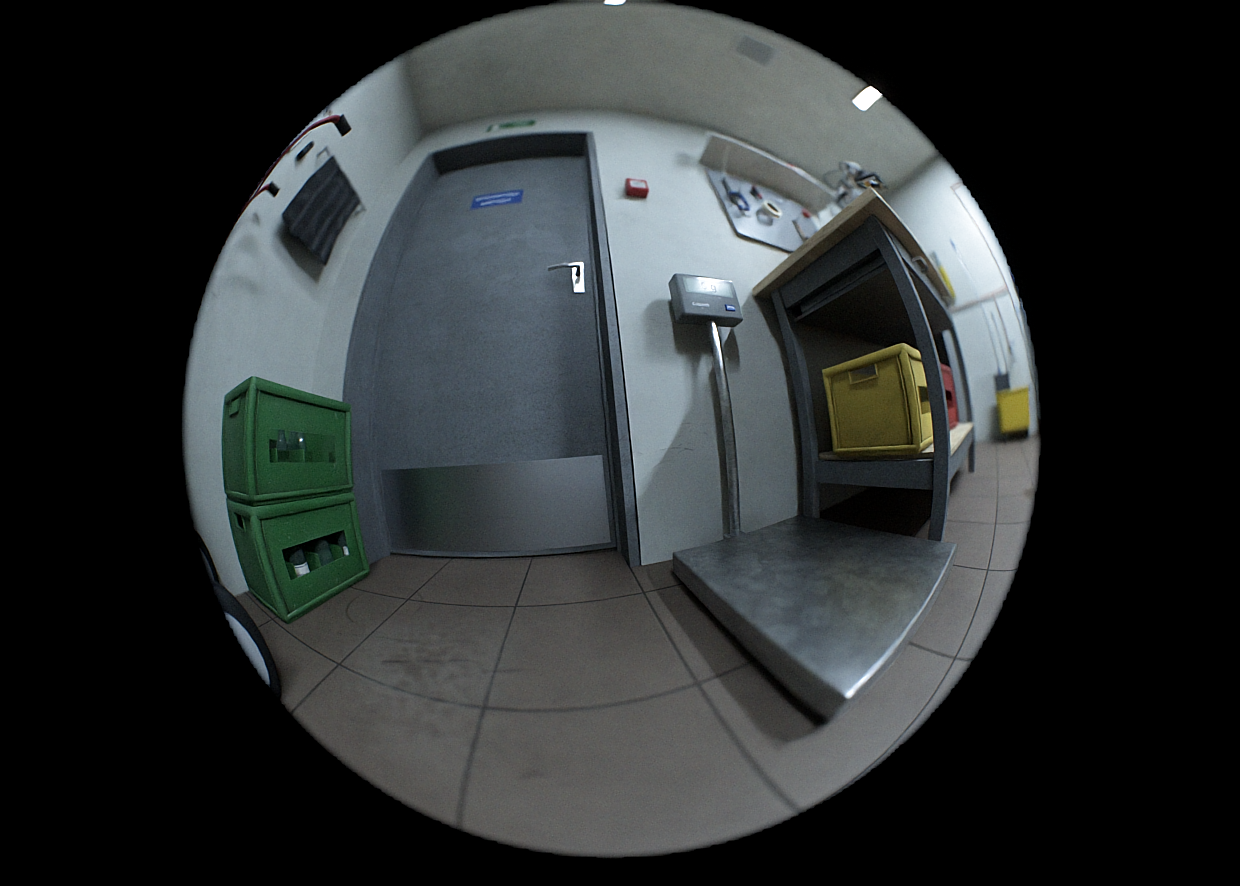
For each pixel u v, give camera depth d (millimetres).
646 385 739
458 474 780
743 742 120
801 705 140
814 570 346
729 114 831
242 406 160
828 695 108
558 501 825
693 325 783
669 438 736
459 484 777
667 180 855
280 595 153
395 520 720
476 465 793
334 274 568
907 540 279
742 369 797
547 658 324
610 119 884
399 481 738
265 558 151
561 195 936
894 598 174
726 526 741
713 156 854
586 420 863
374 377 728
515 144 836
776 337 840
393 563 632
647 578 608
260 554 141
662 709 206
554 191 933
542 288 880
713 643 324
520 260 877
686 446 742
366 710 94
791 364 764
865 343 973
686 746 138
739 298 828
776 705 159
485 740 137
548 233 906
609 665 307
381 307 734
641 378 739
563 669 299
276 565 180
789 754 74
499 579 625
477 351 825
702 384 767
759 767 74
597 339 885
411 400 772
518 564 737
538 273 883
